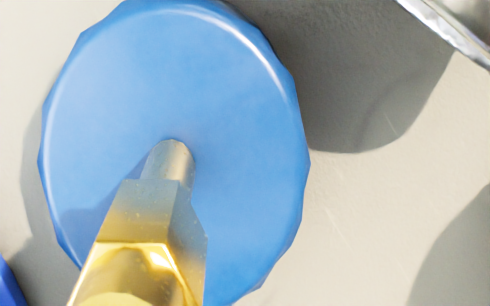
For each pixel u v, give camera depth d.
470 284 0.185
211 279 0.160
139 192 0.113
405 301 0.187
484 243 0.184
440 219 0.183
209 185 0.157
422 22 0.168
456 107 0.180
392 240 0.185
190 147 0.156
